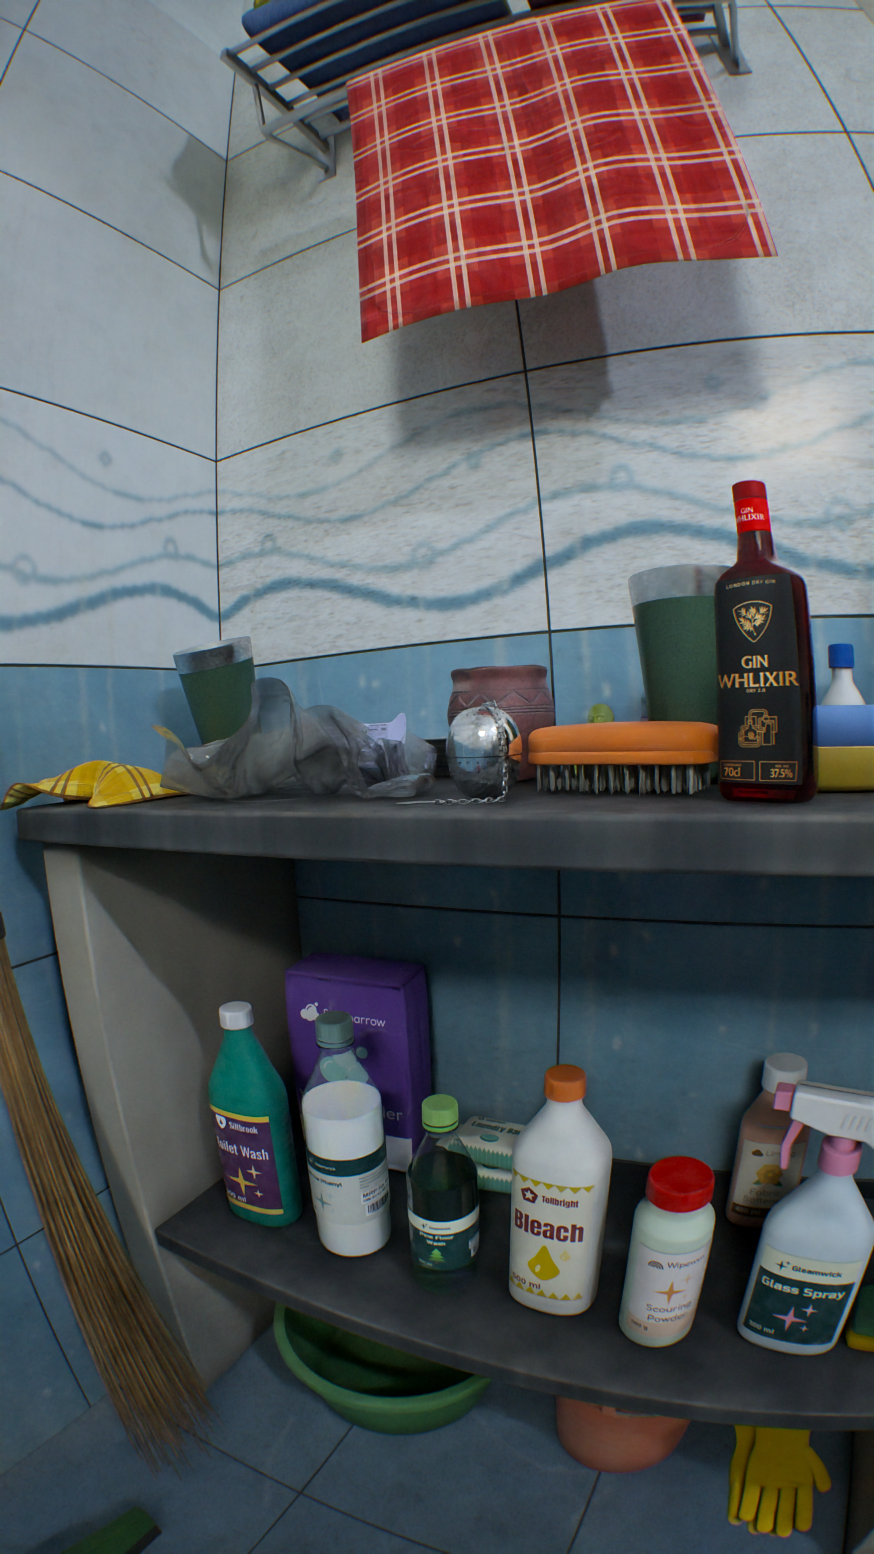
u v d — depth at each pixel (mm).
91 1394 608
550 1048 743
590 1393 405
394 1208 669
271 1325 790
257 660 868
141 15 551
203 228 783
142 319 713
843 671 492
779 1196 540
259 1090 621
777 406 542
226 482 860
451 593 733
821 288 490
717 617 342
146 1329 554
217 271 823
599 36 386
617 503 636
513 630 707
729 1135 652
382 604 774
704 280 546
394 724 680
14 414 576
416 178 504
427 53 470
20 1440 498
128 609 747
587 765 458
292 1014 765
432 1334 483
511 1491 501
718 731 350
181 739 833
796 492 550
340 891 850
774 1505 392
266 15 453
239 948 777
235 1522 461
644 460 615
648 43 368
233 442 848
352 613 794
